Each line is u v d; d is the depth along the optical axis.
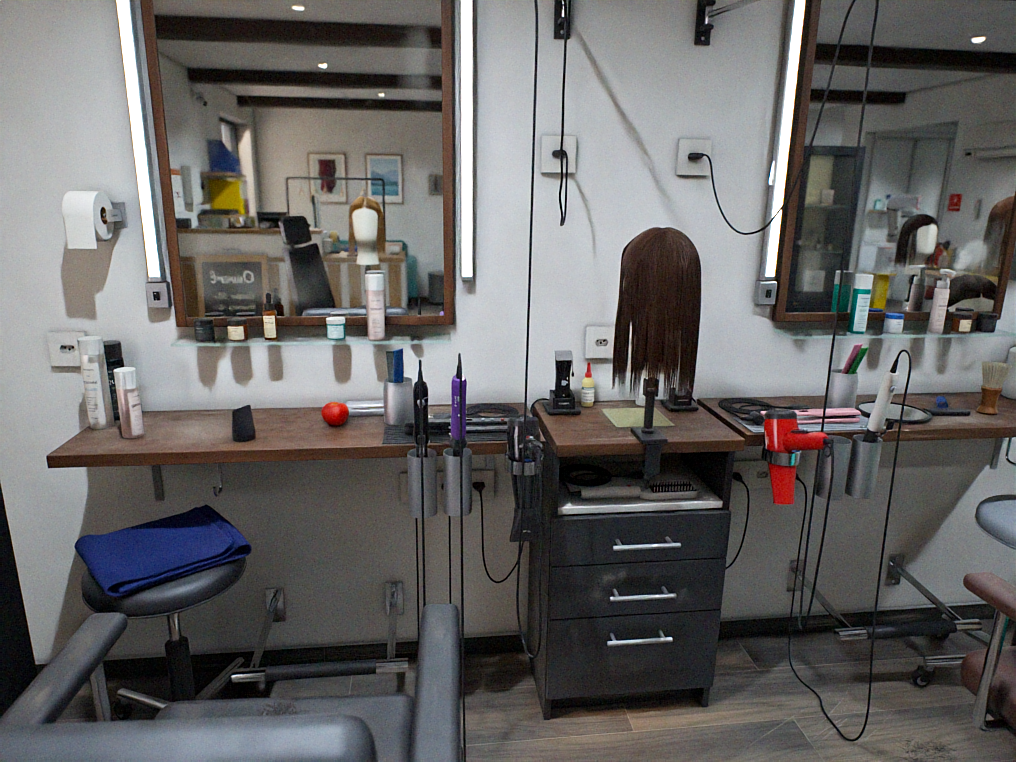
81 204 1.556
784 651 2.148
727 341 1.960
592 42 1.711
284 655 2.036
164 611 1.447
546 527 1.756
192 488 1.881
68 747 0.614
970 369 2.079
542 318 1.877
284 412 1.814
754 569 2.170
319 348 1.825
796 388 2.025
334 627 2.044
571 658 1.788
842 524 2.167
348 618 2.041
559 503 1.722
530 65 1.708
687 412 1.859
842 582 2.224
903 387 2.067
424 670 1.024
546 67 1.713
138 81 1.586
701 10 1.717
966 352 2.063
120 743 0.619
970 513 2.216
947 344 2.048
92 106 1.614
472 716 1.863
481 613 2.092
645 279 1.478
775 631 2.230
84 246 1.573
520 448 1.512
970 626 1.936
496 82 1.708
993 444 2.159
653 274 1.463
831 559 2.196
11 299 1.701
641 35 1.721
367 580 2.017
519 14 1.674
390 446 1.584
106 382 1.659
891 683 2.010
